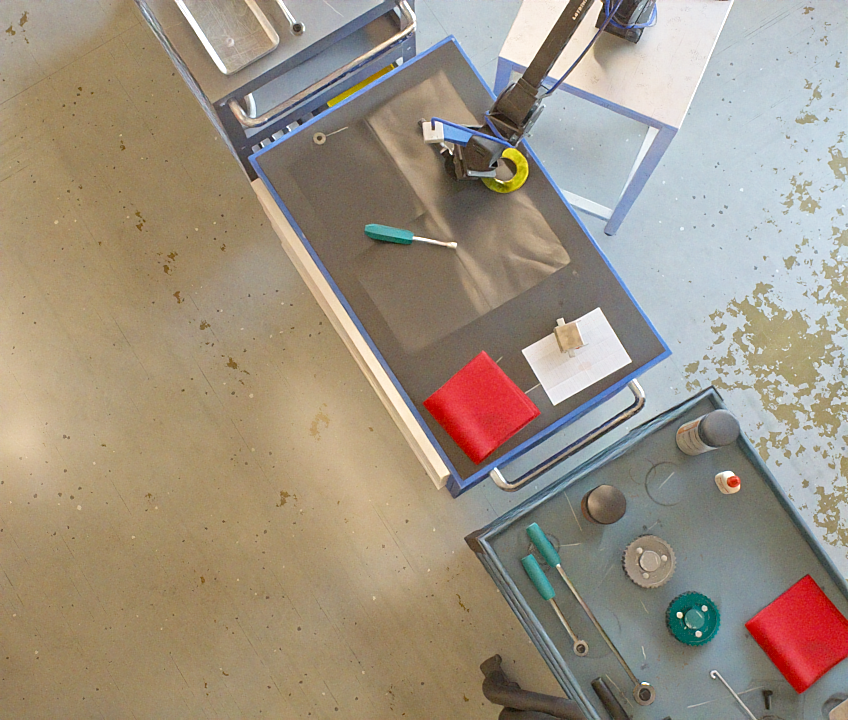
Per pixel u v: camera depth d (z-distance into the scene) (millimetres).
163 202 3266
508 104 2093
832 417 3141
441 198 2345
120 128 3305
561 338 2265
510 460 2692
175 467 3140
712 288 3206
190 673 3048
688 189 3255
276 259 3235
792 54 3319
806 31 3330
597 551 2244
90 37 3353
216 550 3101
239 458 3142
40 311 3218
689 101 2382
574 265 2320
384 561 3091
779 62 3315
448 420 2253
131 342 3200
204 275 3229
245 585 3085
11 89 3329
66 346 3200
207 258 3237
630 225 3239
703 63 2396
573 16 1978
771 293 3201
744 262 3217
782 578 2231
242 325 3204
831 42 3323
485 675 3017
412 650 3051
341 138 2370
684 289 3206
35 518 3122
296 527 3109
